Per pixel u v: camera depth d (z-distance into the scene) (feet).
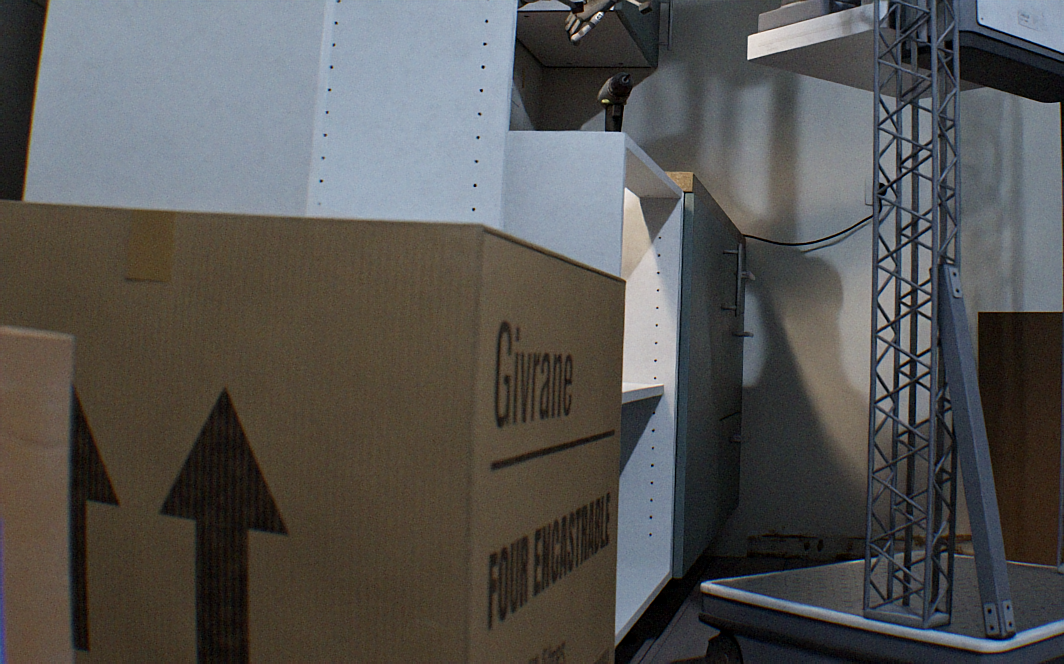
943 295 5.480
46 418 1.903
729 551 10.701
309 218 3.154
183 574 2.981
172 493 3.034
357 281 3.099
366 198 5.210
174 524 3.014
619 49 11.008
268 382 3.067
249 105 3.311
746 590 6.096
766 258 11.240
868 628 5.344
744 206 11.365
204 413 3.070
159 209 3.216
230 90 3.328
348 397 3.036
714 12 11.794
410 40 5.342
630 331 7.155
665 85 11.694
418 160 5.220
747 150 11.474
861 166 11.323
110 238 3.209
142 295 3.162
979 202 11.130
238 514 3.000
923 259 11.078
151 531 3.016
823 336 11.031
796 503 10.732
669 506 6.920
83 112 3.374
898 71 6.084
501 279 3.248
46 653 1.802
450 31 5.329
